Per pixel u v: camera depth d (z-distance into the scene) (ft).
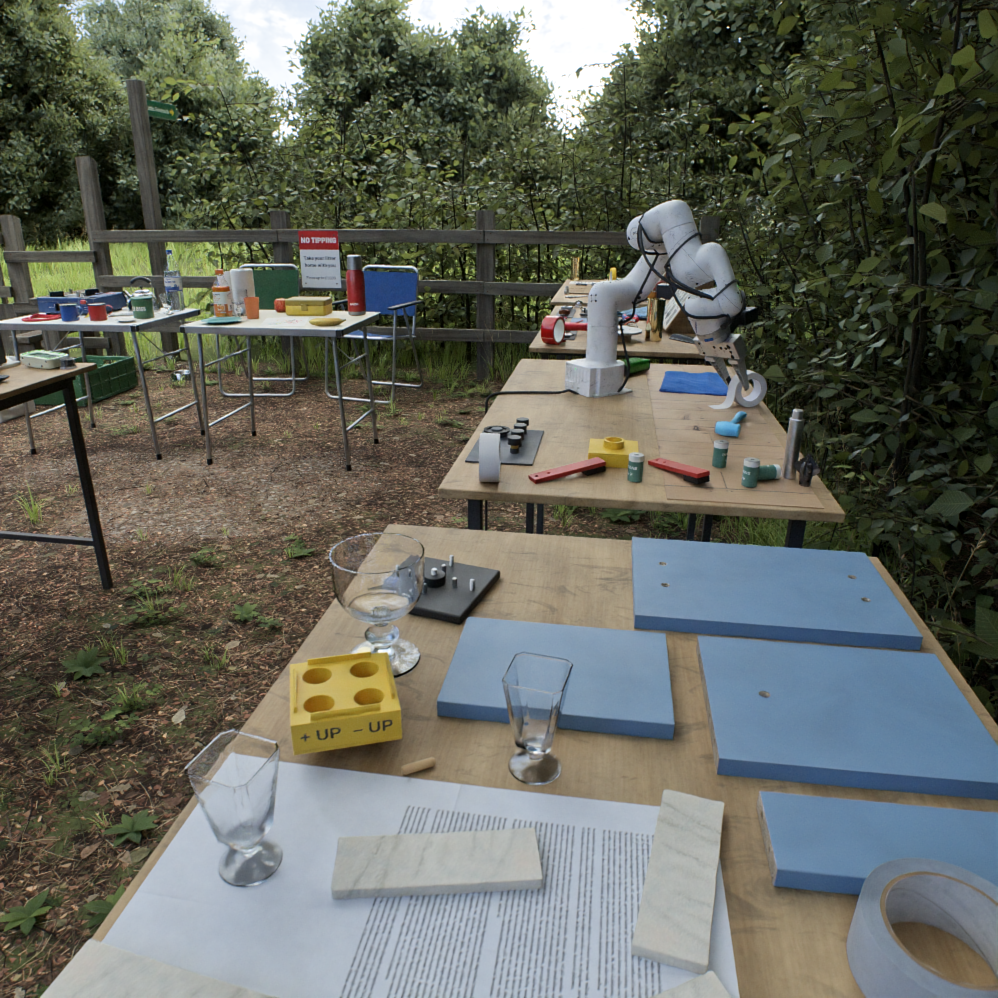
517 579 3.216
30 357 7.326
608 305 6.141
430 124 62.976
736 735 2.174
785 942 1.607
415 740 2.239
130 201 69.433
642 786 2.062
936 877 1.591
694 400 6.182
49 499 10.755
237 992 1.460
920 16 6.686
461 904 1.702
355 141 61.655
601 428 5.407
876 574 3.139
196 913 1.667
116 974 1.487
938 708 2.285
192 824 1.916
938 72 8.016
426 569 3.211
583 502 4.140
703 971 1.530
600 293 6.122
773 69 47.588
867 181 9.206
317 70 61.223
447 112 62.599
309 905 1.694
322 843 1.866
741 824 1.930
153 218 18.973
